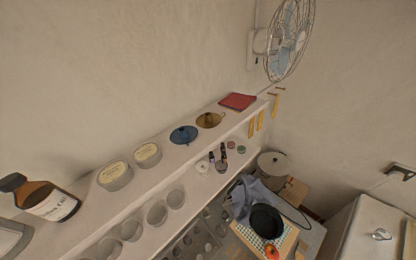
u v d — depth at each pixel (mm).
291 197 1280
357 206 882
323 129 1012
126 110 407
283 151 1394
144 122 461
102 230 293
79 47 292
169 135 492
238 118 508
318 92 917
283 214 858
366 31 652
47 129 314
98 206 323
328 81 850
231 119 510
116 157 448
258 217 852
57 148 340
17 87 262
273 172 1110
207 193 620
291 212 860
